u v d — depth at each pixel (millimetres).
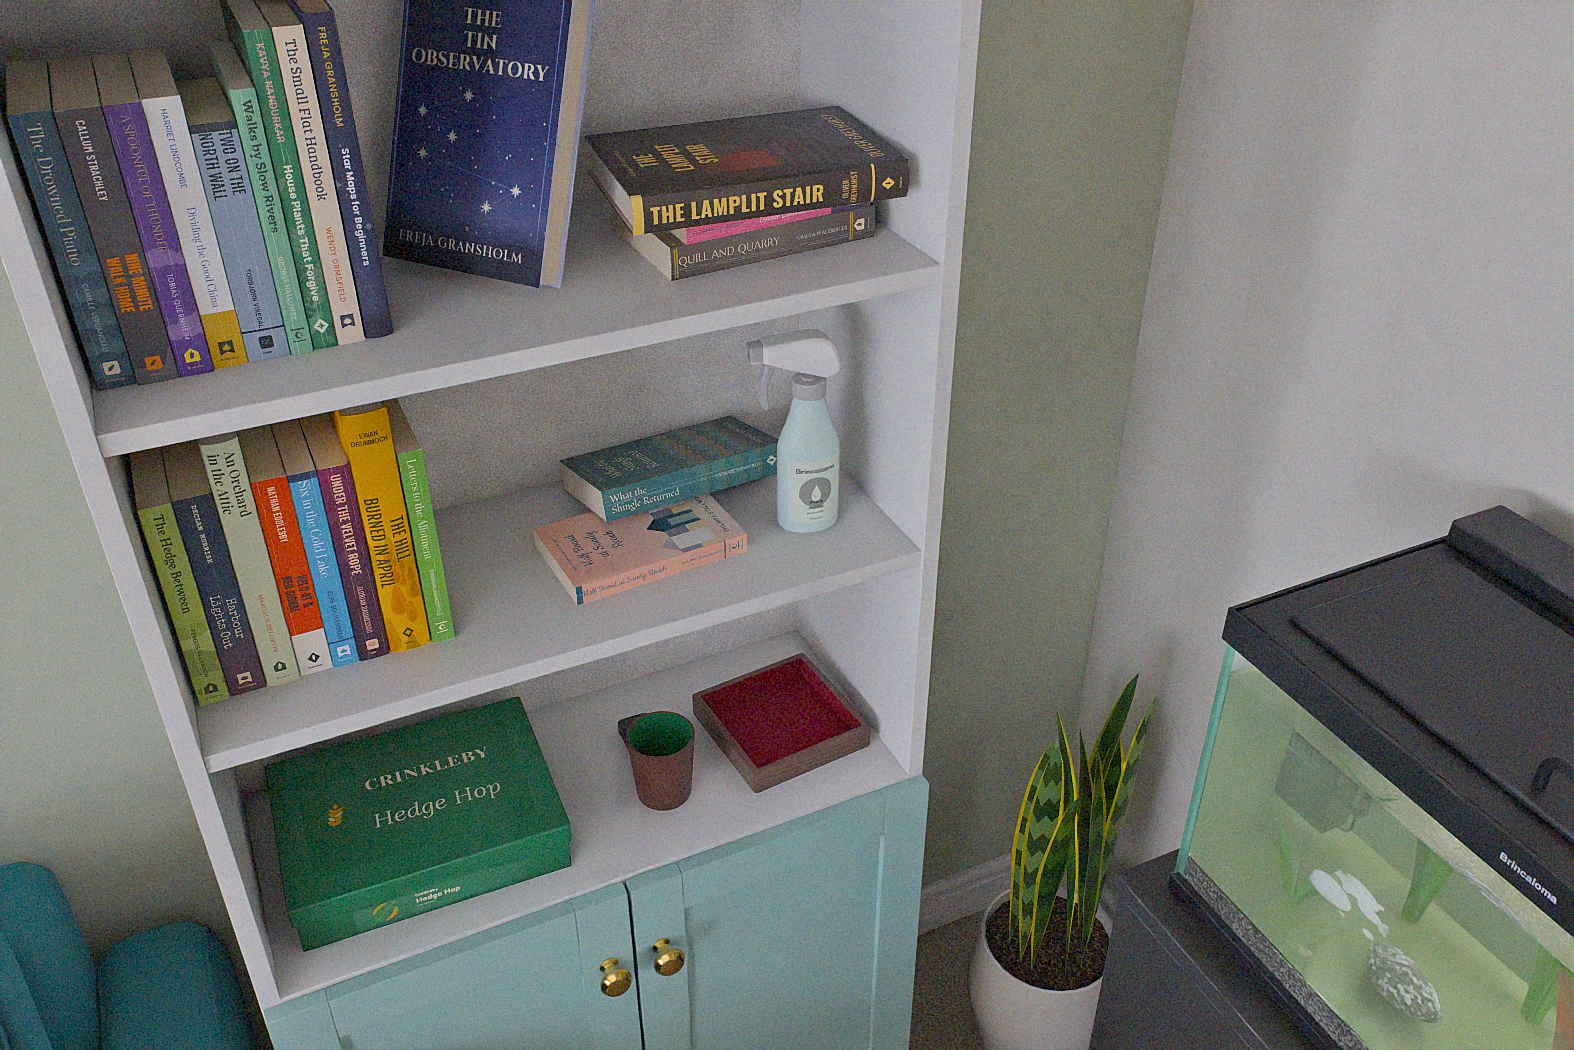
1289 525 1570
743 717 1557
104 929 1514
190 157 924
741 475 1362
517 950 1333
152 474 1075
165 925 1477
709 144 1171
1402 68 1284
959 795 2073
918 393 1252
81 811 1424
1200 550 1729
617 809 1448
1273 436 1558
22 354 1170
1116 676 1976
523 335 1049
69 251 922
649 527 1323
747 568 1301
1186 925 1296
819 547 1330
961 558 1806
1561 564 1161
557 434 1405
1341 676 1077
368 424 1076
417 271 1150
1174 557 1781
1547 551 1177
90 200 908
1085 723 2086
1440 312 1310
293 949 1302
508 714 1481
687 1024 1515
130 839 1468
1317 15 1359
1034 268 1605
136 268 942
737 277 1138
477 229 1105
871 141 1176
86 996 1359
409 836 1336
